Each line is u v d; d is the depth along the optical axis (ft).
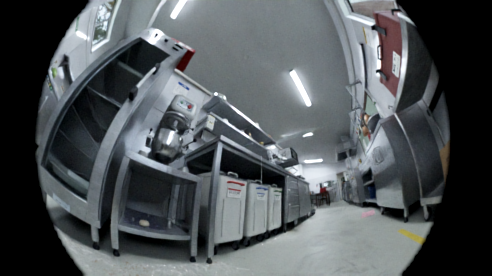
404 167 0.926
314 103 9.609
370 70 2.785
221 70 8.528
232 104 12.524
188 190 3.493
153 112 3.608
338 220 3.956
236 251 2.285
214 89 10.753
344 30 2.638
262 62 7.270
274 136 17.511
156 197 2.876
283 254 1.939
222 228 2.198
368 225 1.699
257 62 7.353
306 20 3.627
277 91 9.581
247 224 2.930
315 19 3.343
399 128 1.236
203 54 7.167
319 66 6.172
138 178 2.629
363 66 3.049
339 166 22.154
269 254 2.044
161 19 3.899
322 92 8.157
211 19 4.542
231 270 1.308
